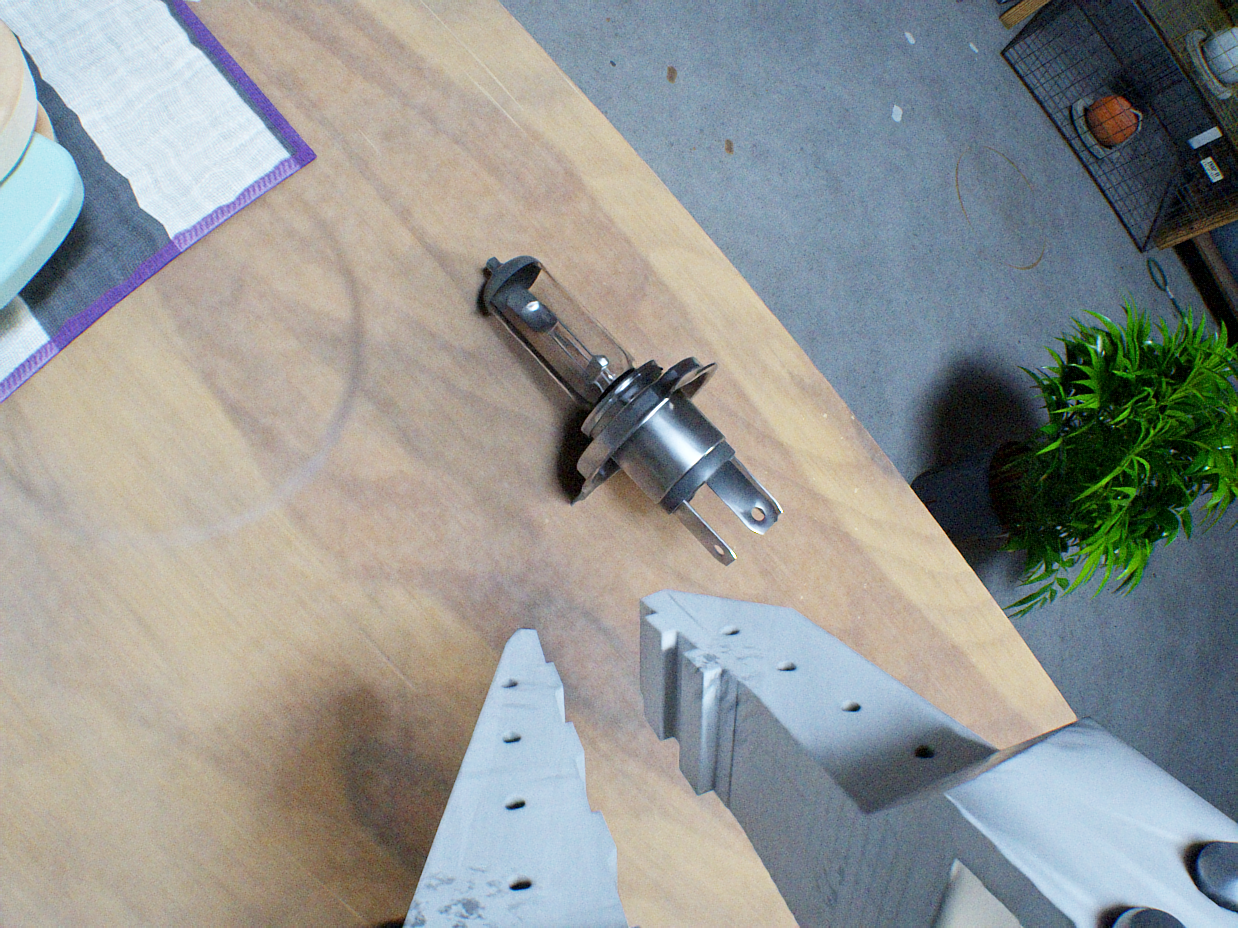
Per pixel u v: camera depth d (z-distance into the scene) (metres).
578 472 0.218
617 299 0.232
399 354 0.204
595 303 0.229
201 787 0.166
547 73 0.237
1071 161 1.865
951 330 1.534
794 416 0.251
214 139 0.191
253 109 0.196
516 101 0.231
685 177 1.334
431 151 0.217
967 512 1.279
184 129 0.188
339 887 0.174
